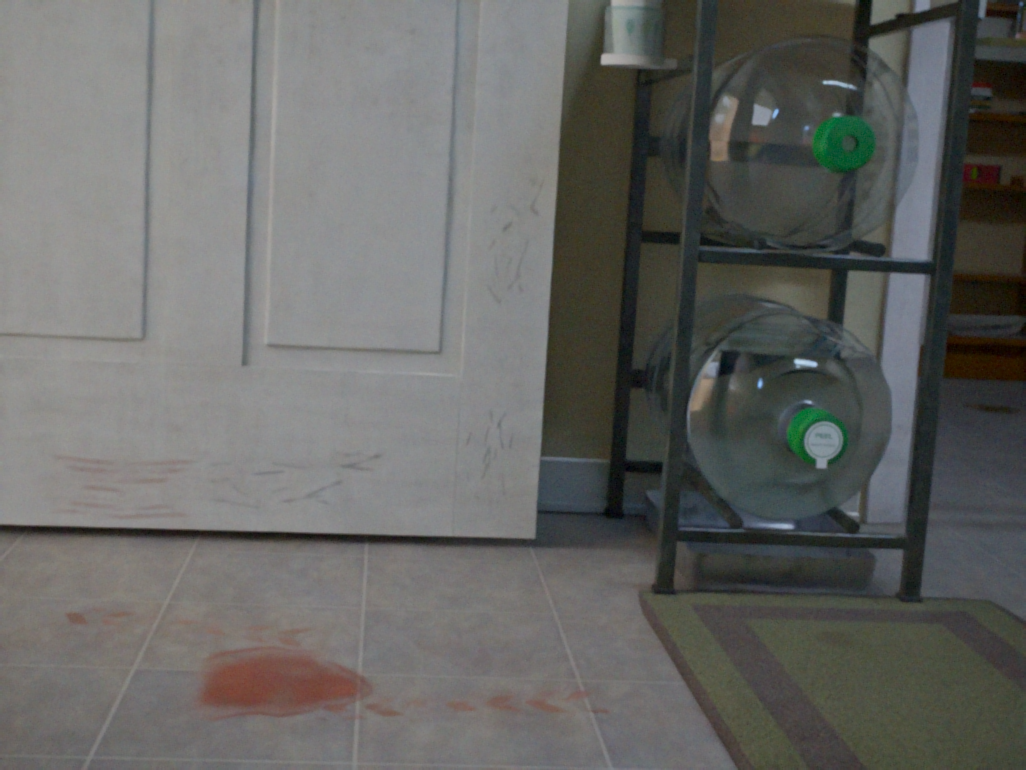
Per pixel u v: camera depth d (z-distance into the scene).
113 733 1.346
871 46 2.254
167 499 2.000
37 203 1.924
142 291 1.957
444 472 2.039
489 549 2.060
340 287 1.986
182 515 2.006
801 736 1.422
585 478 2.305
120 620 1.663
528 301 2.017
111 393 1.970
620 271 2.273
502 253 2.003
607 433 2.310
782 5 2.234
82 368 1.961
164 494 1.998
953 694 1.565
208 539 2.025
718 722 1.445
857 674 1.610
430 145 1.972
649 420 2.312
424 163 1.975
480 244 1.997
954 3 1.829
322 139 1.955
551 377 2.289
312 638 1.640
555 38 1.968
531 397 2.037
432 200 1.983
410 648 1.626
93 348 1.966
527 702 1.484
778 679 1.579
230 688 1.471
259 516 2.018
